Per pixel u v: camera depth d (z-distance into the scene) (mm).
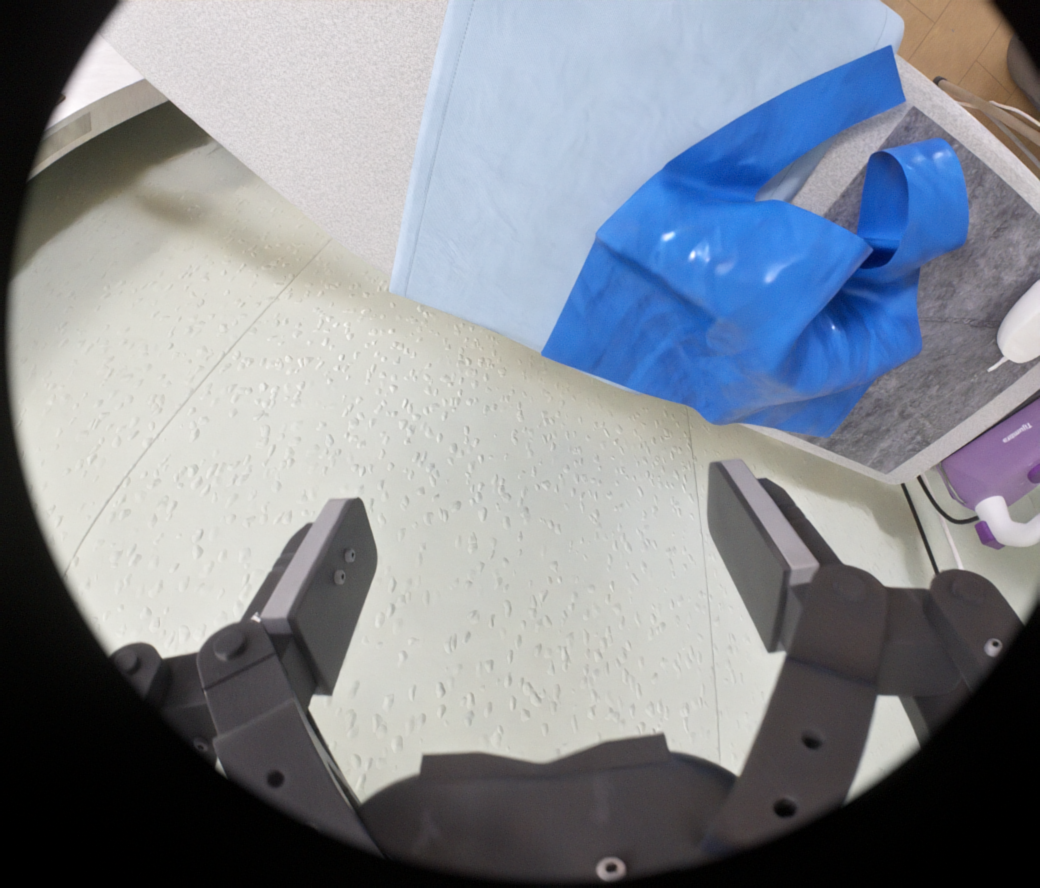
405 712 304
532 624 384
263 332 468
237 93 368
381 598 351
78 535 280
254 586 319
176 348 414
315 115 377
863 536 634
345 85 359
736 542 98
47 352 350
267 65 352
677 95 339
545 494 478
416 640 341
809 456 711
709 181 373
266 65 352
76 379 351
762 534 85
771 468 653
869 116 319
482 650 355
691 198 362
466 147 381
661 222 357
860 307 416
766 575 84
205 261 495
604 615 414
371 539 113
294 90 364
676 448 603
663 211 359
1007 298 404
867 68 301
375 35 333
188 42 342
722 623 454
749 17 298
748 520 91
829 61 307
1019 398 484
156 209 513
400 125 376
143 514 314
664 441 603
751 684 418
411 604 357
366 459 425
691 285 360
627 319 469
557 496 482
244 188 602
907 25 945
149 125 606
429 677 327
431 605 363
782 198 378
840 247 317
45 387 331
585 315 466
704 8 299
